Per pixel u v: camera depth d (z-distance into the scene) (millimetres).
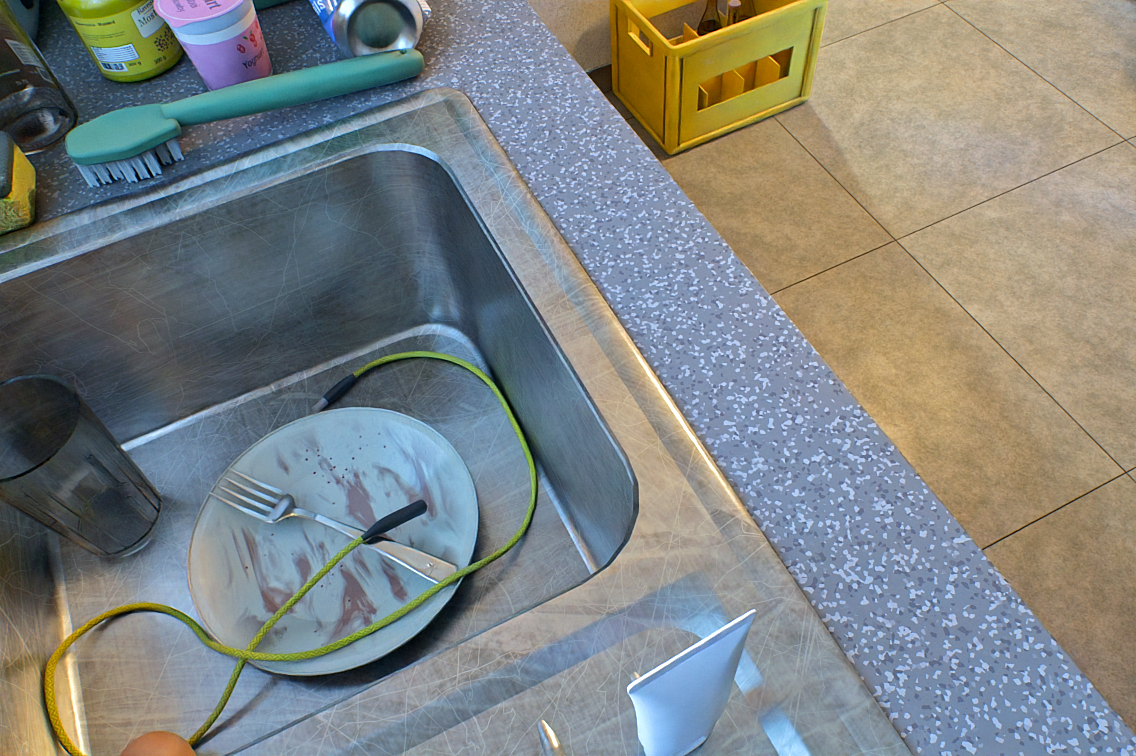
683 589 389
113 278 556
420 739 364
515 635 381
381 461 628
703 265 500
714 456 429
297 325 650
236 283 600
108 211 549
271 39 650
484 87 603
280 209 574
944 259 1687
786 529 405
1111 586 1306
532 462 624
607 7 1865
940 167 1830
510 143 569
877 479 417
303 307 641
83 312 564
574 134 570
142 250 551
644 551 400
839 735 351
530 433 624
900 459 422
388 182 594
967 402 1502
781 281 1678
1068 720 351
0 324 544
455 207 575
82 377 599
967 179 1805
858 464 422
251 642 537
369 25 595
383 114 587
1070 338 1565
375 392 672
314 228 597
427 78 613
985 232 1720
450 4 663
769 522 407
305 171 564
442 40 637
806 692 361
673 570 394
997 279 1651
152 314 588
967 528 1372
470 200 538
